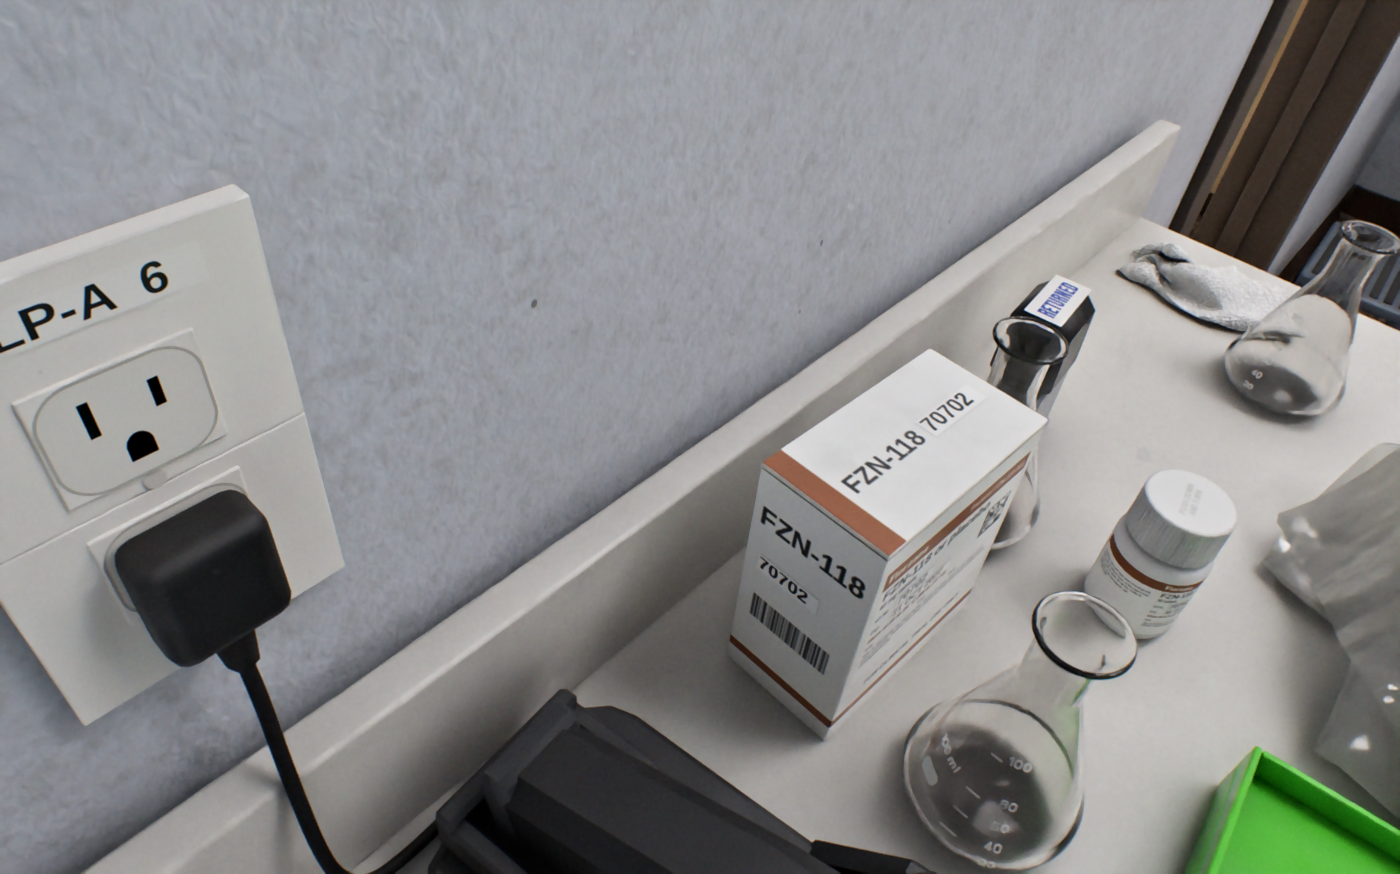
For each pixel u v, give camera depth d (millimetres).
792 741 358
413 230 227
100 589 203
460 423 276
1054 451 491
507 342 273
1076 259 605
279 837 267
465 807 293
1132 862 333
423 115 212
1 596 186
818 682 343
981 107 438
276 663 268
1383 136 2536
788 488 305
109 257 169
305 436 226
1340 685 397
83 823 243
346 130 199
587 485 347
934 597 359
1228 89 809
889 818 338
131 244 171
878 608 308
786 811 337
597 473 348
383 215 218
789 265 377
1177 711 381
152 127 169
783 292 384
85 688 214
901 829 336
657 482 354
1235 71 795
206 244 182
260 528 206
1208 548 366
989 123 454
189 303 186
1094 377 540
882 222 421
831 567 307
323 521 245
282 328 205
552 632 328
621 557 338
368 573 279
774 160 329
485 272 252
